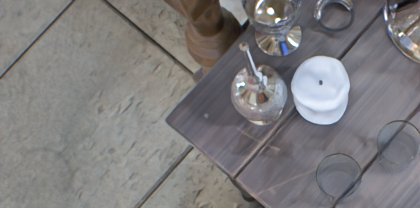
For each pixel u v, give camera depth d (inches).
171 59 70.89
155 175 69.27
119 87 70.42
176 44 71.06
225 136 44.80
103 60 70.78
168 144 69.69
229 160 44.60
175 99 70.30
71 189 69.02
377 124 44.98
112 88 70.40
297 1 42.60
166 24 71.33
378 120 45.02
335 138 44.84
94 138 69.71
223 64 45.43
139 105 70.19
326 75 42.63
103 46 70.98
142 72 70.65
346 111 45.08
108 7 71.53
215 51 53.07
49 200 68.86
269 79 41.44
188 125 44.88
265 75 40.53
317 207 44.24
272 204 44.25
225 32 52.06
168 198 68.96
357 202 44.30
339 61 42.57
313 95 42.33
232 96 41.98
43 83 70.42
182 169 69.36
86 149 69.56
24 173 69.20
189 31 52.12
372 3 46.06
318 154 44.69
